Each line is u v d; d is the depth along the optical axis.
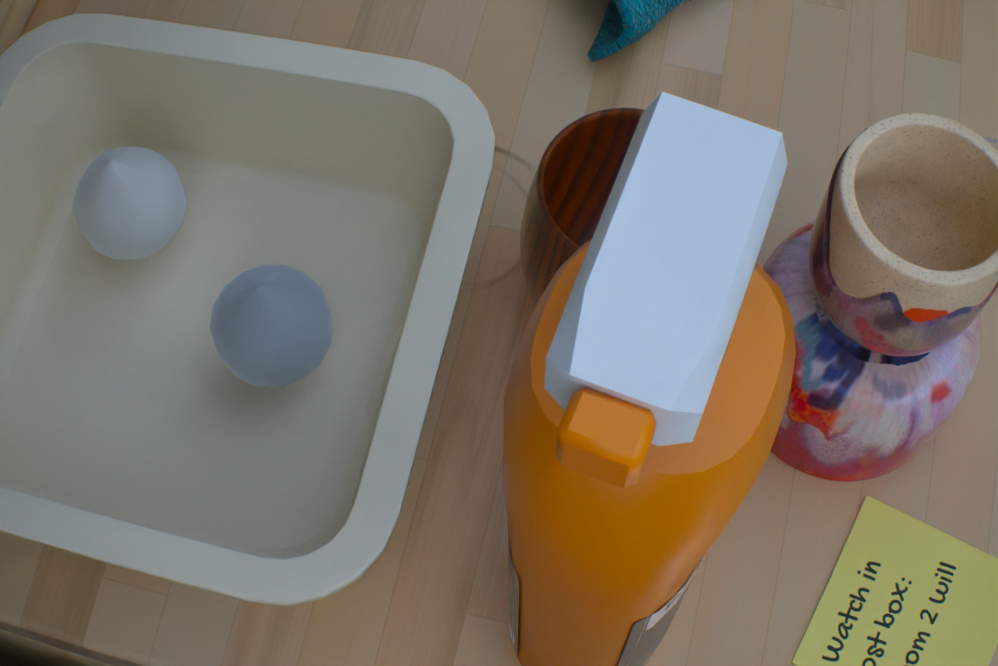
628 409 0.257
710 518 0.339
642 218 0.267
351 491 0.533
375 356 0.559
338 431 0.545
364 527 0.461
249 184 0.594
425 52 0.629
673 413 0.257
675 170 0.270
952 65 0.627
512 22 0.636
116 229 0.532
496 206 0.594
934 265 0.476
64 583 0.523
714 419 0.330
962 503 0.535
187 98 0.567
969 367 0.489
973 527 0.530
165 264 0.578
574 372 0.259
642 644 0.433
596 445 0.255
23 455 0.541
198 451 0.542
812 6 0.641
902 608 0.516
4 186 0.547
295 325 0.507
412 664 0.511
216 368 0.557
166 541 0.459
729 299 0.262
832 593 0.519
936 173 0.458
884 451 0.501
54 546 0.459
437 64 0.626
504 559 0.528
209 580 0.453
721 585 0.523
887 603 0.517
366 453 0.537
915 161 0.456
